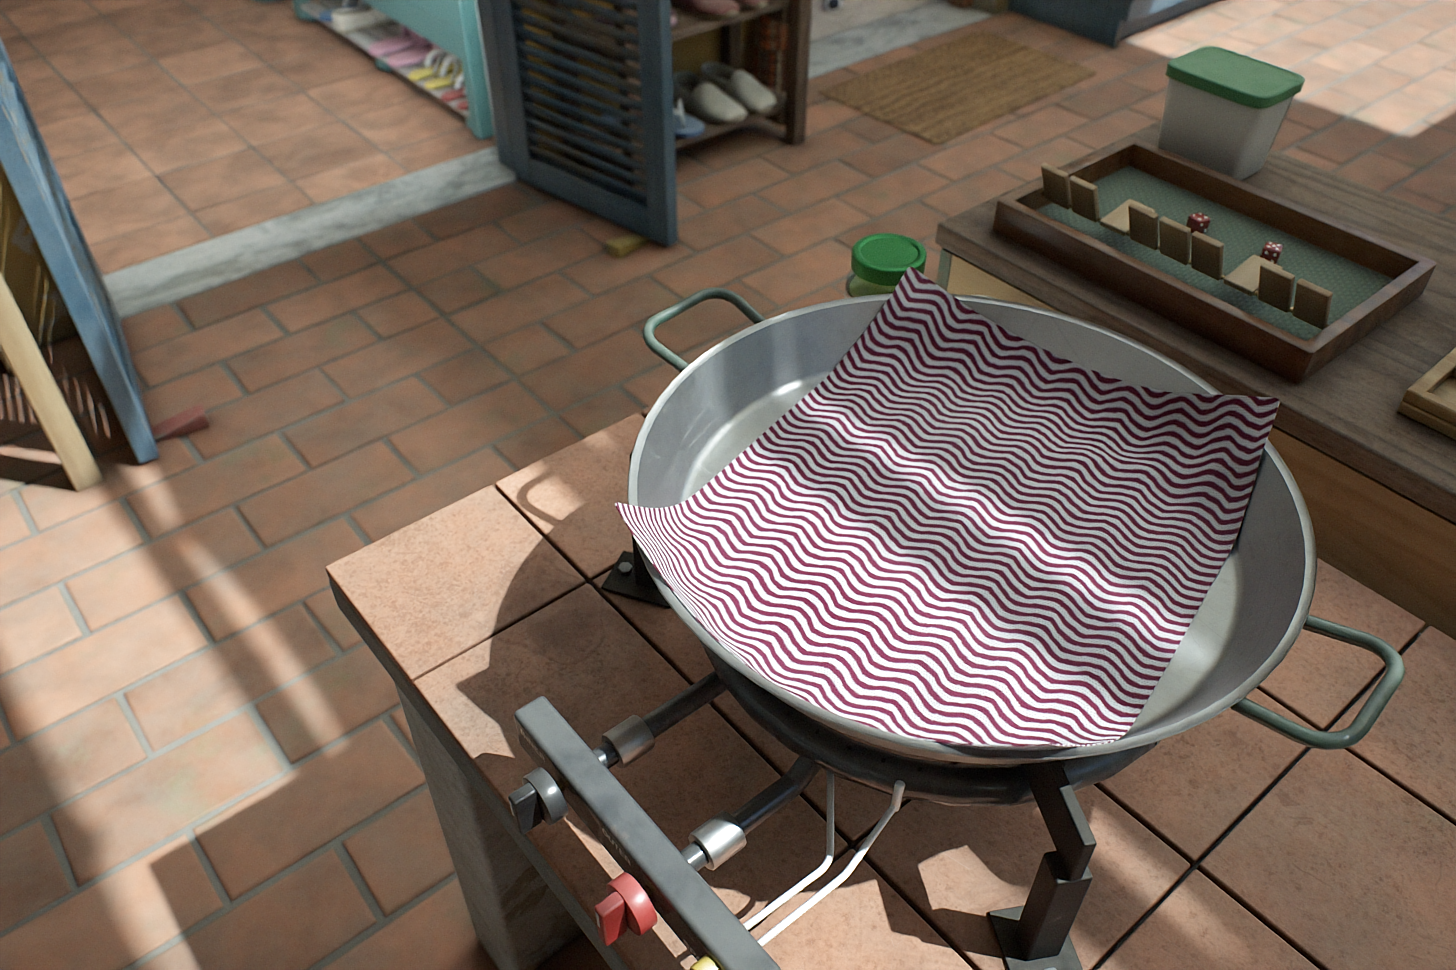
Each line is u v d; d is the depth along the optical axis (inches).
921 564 28.49
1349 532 35.74
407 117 119.39
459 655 33.48
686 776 30.20
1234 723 31.48
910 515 29.82
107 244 99.87
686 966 26.36
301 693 63.28
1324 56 132.58
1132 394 32.53
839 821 29.20
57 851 56.11
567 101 106.12
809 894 27.70
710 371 32.08
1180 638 26.69
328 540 72.40
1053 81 126.14
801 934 26.94
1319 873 28.10
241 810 57.75
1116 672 25.94
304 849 56.13
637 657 33.22
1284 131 117.36
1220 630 26.92
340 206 104.92
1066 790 23.81
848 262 97.65
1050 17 138.97
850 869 25.04
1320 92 124.83
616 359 87.03
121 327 88.57
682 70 115.02
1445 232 43.65
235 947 52.36
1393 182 109.00
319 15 134.88
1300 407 35.45
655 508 28.41
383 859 55.73
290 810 57.76
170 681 63.88
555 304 92.76
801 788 26.95
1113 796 29.82
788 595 27.70
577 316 91.38
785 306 92.75
